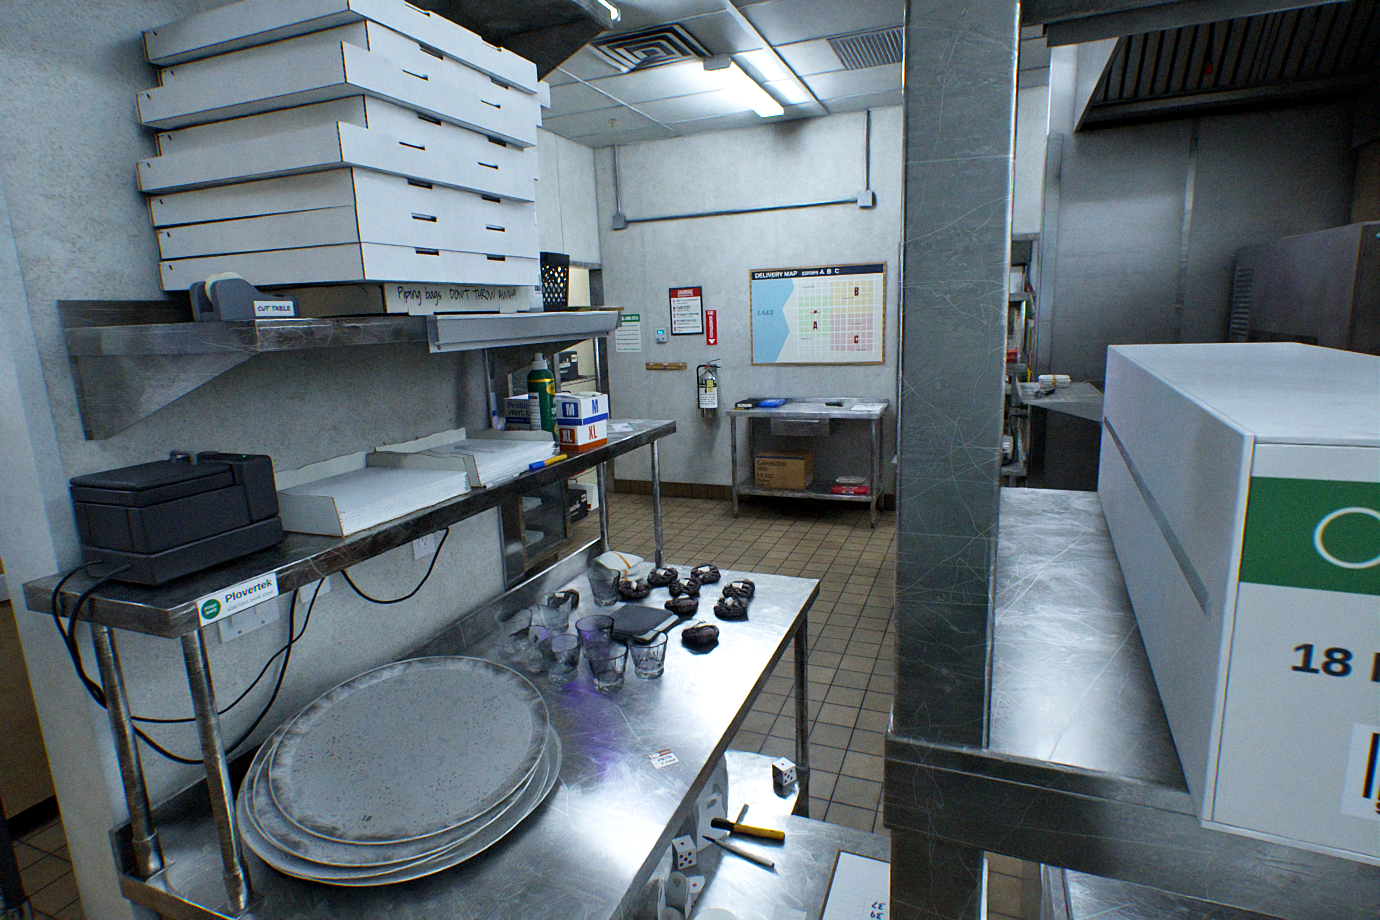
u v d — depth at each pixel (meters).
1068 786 0.278
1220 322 3.156
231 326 0.916
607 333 1.714
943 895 0.310
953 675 0.290
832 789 2.571
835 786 2.587
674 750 1.373
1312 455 0.211
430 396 1.747
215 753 0.989
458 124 1.160
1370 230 1.953
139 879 1.098
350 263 1.002
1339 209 2.934
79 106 1.059
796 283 5.968
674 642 1.825
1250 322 2.795
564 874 1.077
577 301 8.347
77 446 1.072
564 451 1.828
